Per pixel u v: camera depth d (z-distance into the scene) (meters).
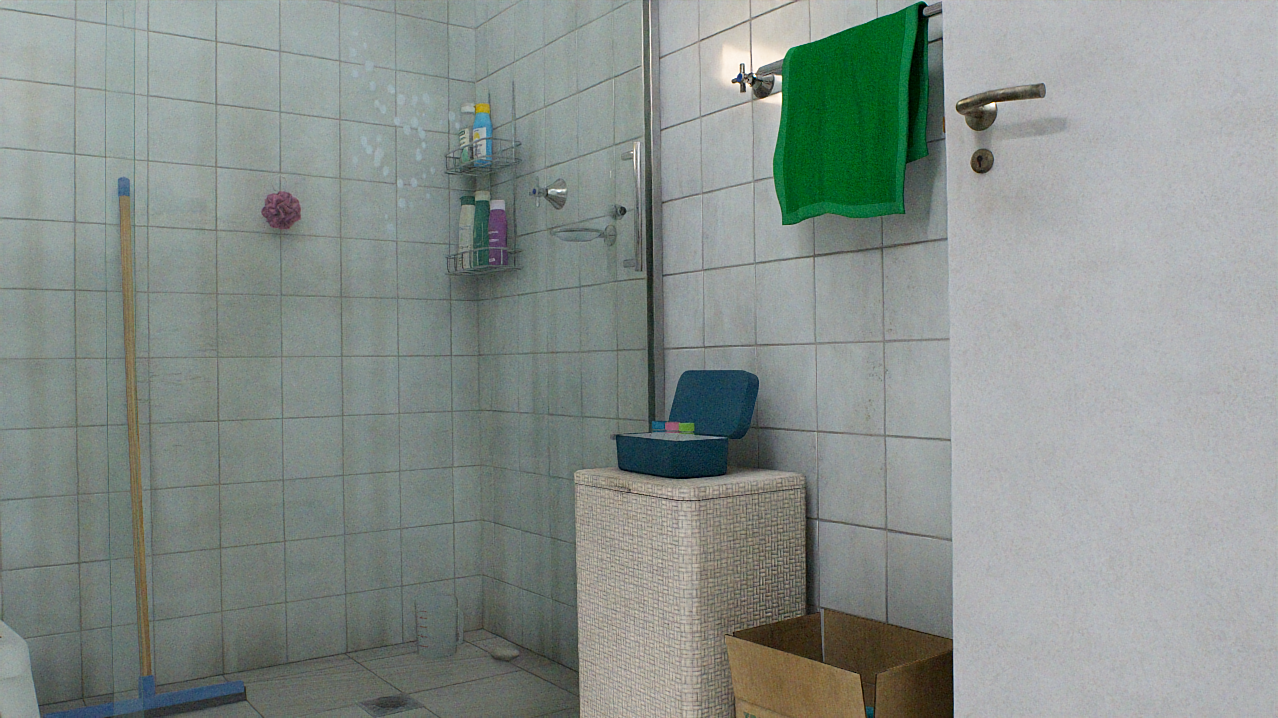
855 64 1.546
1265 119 1.022
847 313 1.682
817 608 1.744
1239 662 1.045
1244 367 1.041
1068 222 1.190
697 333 2.008
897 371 1.597
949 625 1.517
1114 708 1.149
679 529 1.582
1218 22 1.056
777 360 1.821
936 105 1.529
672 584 1.596
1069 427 1.192
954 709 1.314
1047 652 1.214
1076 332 1.184
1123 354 1.141
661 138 2.100
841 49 1.571
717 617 1.601
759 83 1.823
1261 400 1.028
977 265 1.285
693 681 1.578
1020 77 1.236
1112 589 1.152
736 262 1.910
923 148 1.486
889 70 1.506
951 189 1.314
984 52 1.274
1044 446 1.216
